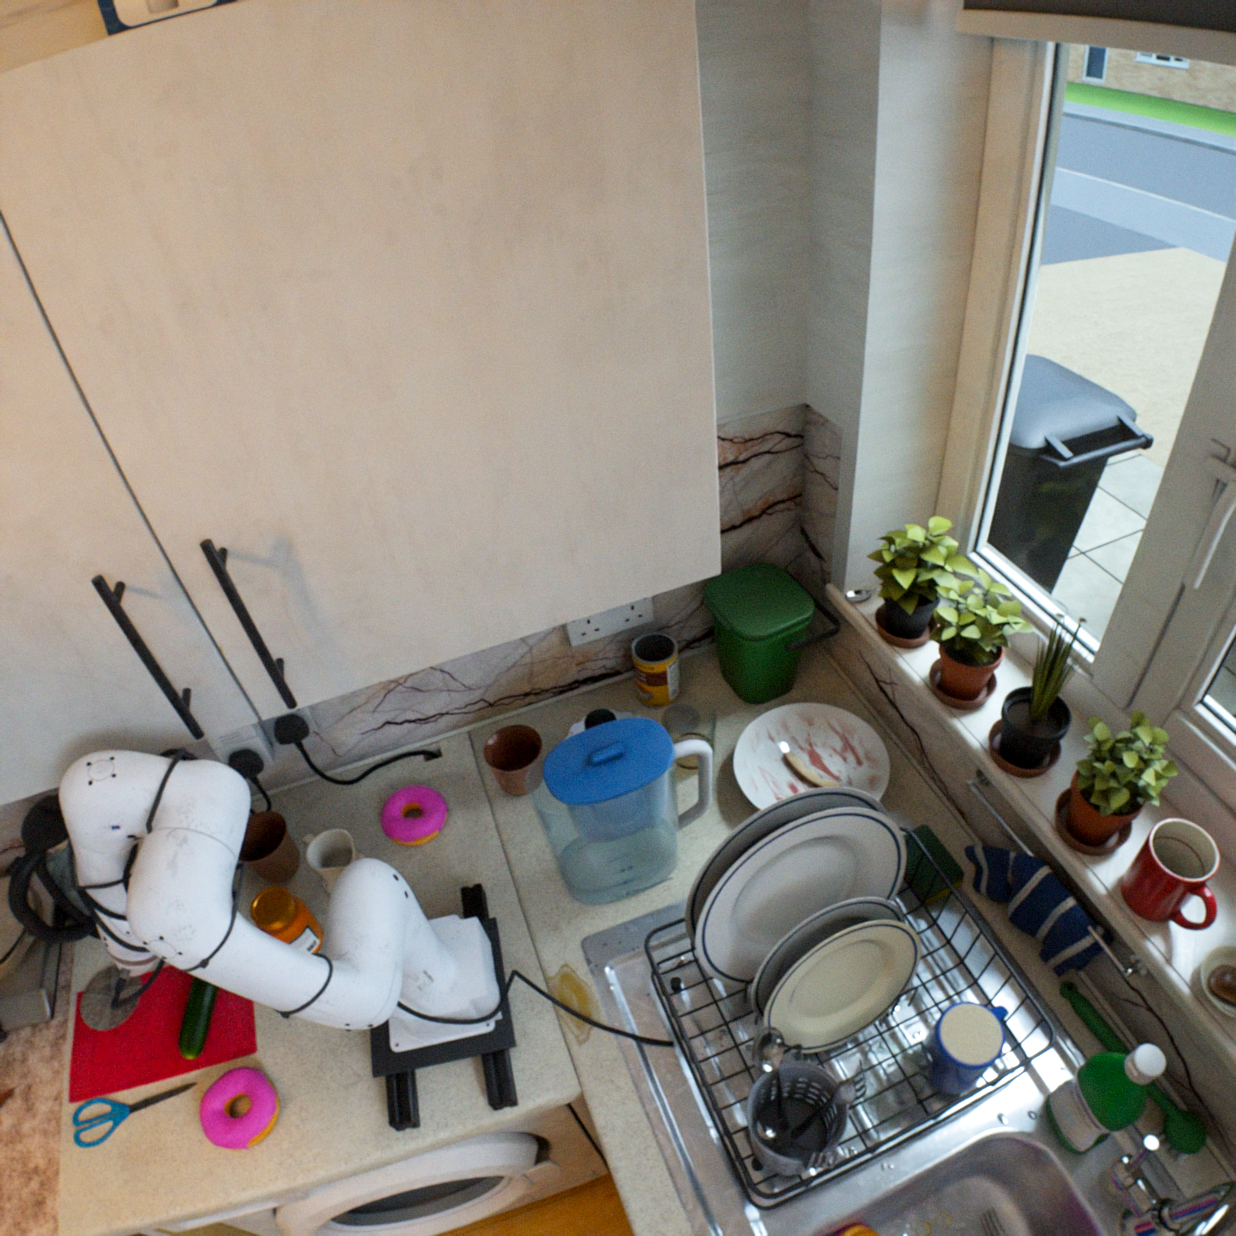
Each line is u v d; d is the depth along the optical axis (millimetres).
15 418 478
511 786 1144
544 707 1310
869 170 810
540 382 623
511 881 1063
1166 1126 690
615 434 678
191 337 499
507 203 527
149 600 604
